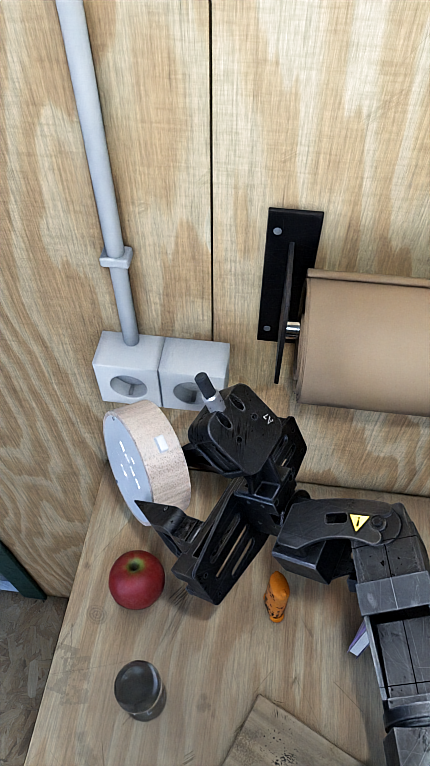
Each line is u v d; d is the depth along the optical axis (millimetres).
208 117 404
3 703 1416
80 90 381
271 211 453
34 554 1281
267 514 398
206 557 387
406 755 274
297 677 679
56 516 1073
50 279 558
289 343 588
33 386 718
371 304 417
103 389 618
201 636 705
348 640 703
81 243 515
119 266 504
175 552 448
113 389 618
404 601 317
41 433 815
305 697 666
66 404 743
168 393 608
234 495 405
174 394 610
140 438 480
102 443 816
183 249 505
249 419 363
